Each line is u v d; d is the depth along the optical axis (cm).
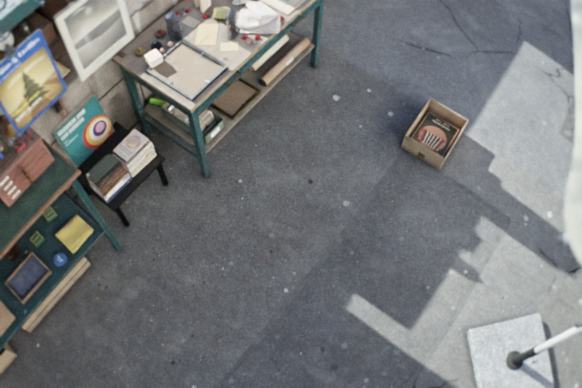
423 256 294.9
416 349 270.1
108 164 268.8
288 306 282.0
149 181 317.3
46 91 142.6
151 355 268.7
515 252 295.2
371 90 349.6
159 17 282.7
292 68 358.1
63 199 276.6
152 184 316.3
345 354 269.6
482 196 312.7
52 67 139.0
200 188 315.0
